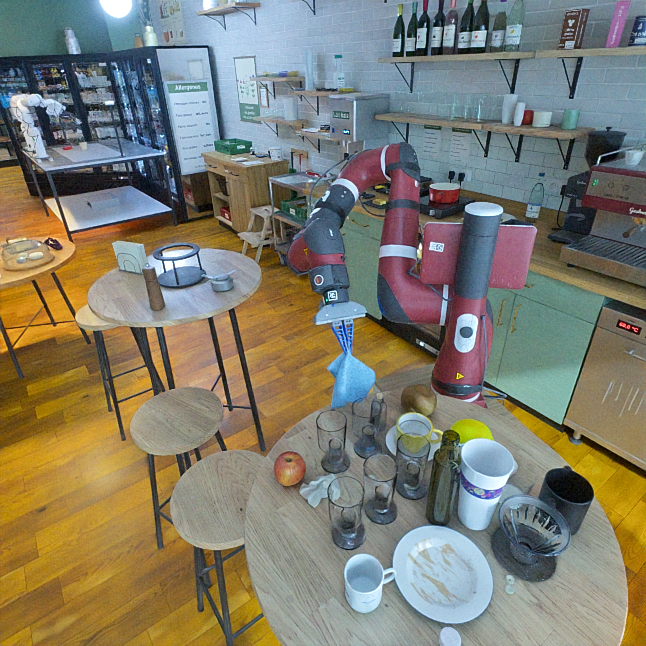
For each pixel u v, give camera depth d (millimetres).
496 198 2815
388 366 2946
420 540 806
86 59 6181
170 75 4995
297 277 4220
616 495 2033
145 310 1642
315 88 3614
